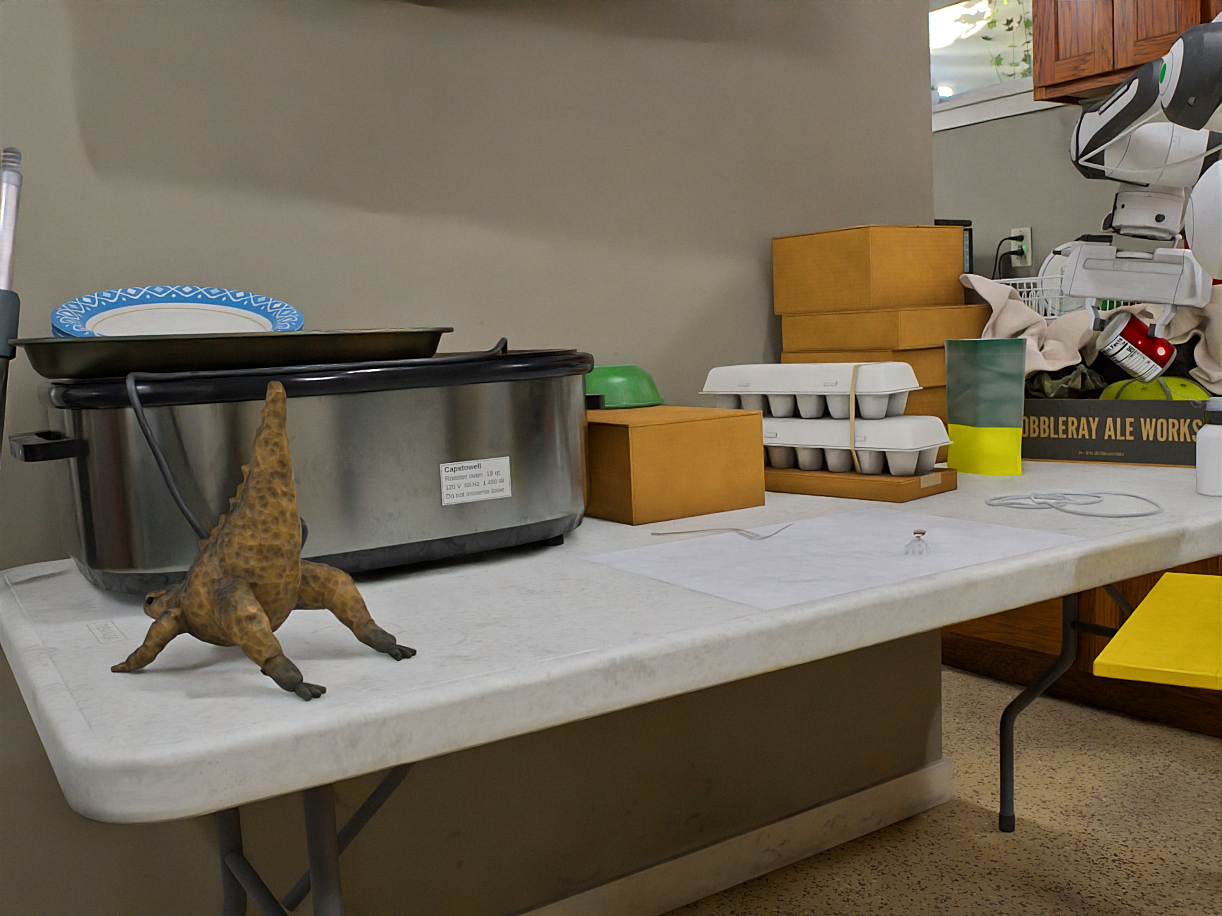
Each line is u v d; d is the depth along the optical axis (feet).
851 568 3.519
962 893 6.340
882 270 5.739
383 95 5.137
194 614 2.729
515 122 5.508
